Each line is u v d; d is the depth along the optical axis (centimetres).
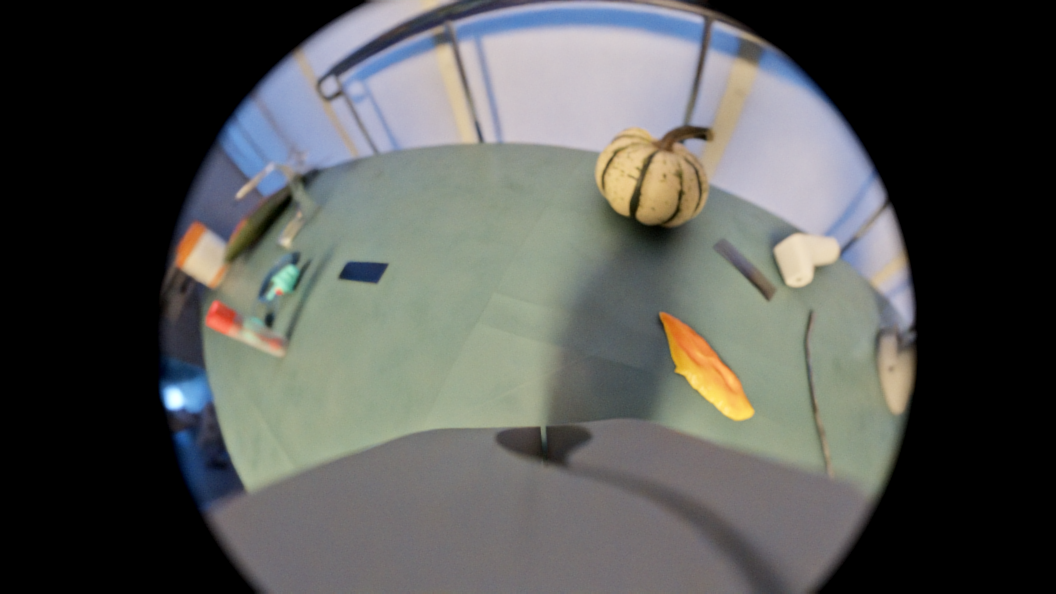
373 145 43.2
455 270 18.8
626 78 24.8
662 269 17.3
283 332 18.7
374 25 17.3
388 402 14.8
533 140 43.7
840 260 16.8
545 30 20.2
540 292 17.2
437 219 22.1
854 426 9.6
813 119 12.6
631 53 20.3
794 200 26.7
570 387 14.4
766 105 16.6
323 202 30.9
